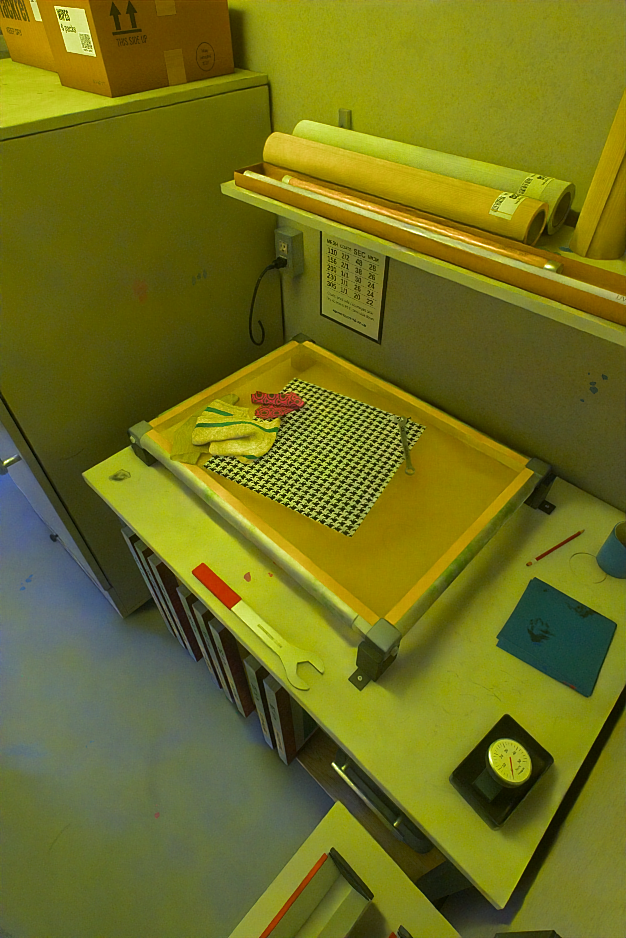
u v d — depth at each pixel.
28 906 1.359
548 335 1.062
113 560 1.670
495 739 0.824
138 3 0.989
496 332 1.145
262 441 1.146
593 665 0.901
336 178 0.998
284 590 1.018
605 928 0.449
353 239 0.908
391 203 0.923
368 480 1.083
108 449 1.421
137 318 1.276
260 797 1.524
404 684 0.888
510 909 0.739
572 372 1.068
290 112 1.223
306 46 1.102
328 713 0.857
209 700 1.719
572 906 0.544
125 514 1.156
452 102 0.952
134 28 1.004
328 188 1.005
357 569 0.934
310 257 1.438
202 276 1.353
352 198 0.939
